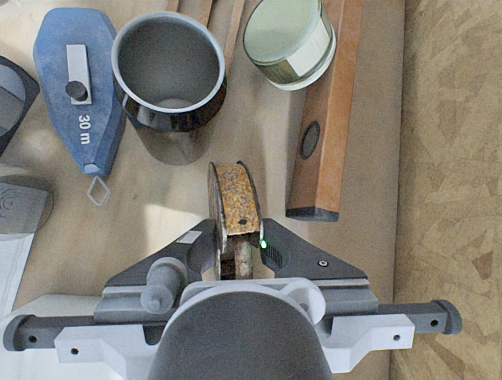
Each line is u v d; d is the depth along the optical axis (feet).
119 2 0.808
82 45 0.646
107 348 0.280
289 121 0.899
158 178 0.758
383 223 0.935
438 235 0.792
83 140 0.625
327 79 0.769
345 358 0.275
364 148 0.964
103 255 0.690
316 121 0.769
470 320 0.661
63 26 0.654
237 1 0.864
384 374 0.846
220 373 0.167
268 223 0.571
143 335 0.290
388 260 0.916
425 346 0.761
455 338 0.686
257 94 0.883
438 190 0.823
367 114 0.992
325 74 0.792
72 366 0.624
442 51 0.913
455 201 0.762
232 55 0.829
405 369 0.807
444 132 0.843
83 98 0.615
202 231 0.528
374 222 0.925
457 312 0.323
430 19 0.996
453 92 0.839
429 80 0.943
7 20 0.715
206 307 0.237
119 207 0.718
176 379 0.174
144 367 0.265
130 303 0.320
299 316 0.249
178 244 0.467
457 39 0.862
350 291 0.342
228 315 0.219
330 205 0.669
